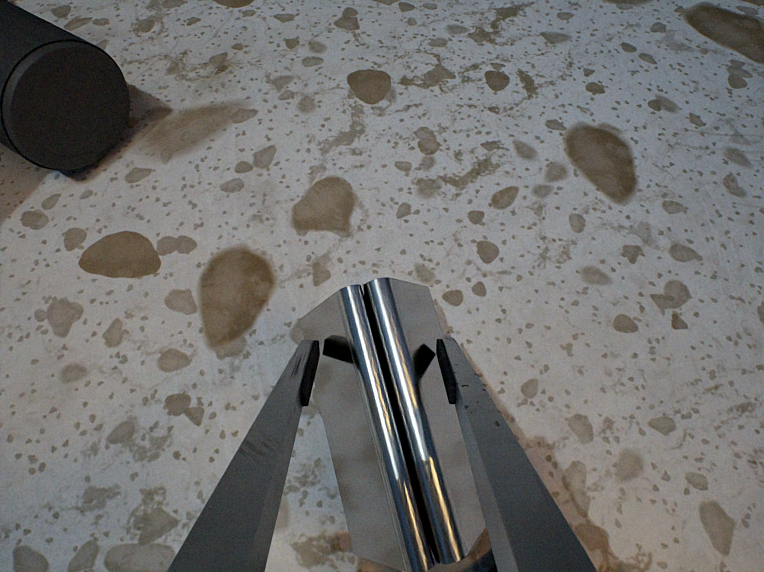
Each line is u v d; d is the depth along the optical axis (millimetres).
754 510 201
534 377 227
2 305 238
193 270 250
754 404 223
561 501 202
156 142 290
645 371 230
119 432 211
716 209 276
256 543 85
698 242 265
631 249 261
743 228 270
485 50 335
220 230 261
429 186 278
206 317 238
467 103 310
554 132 300
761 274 256
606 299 247
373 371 145
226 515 89
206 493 201
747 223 272
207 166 282
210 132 294
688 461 211
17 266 249
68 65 233
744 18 362
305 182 278
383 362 151
